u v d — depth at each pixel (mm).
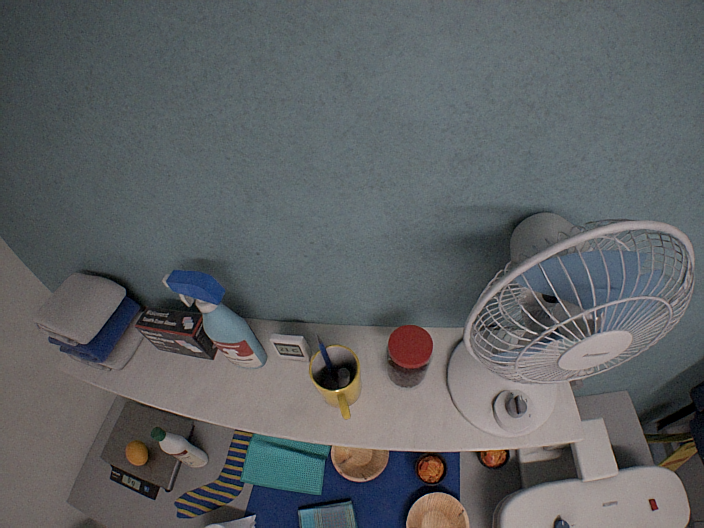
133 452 700
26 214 494
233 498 700
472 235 396
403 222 396
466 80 262
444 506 637
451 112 287
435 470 696
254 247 465
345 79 278
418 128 305
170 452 681
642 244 359
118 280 612
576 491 499
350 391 415
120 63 273
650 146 260
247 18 242
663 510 385
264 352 531
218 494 706
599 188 314
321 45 257
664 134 246
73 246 547
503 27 221
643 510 406
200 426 885
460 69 256
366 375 503
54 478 629
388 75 270
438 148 317
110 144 354
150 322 511
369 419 440
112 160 373
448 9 219
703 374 708
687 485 799
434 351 524
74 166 387
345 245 438
